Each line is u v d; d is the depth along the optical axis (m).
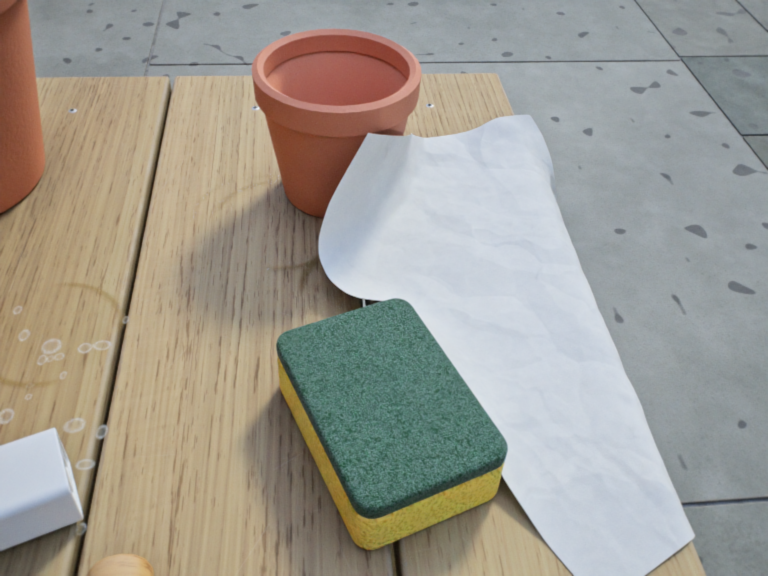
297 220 0.436
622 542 0.300
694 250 1.713
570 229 1.747
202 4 2.513
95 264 0.402
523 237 0.431
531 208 0.449
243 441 0.327
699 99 2.205
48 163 0.464
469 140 0.502
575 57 2.359
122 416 0.333
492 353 0.367
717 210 1.824
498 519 0.305
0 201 0.421
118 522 0.297
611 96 2.195
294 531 0.298
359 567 0.288
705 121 2.118
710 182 1.907
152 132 0.494
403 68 0.421
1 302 0.379
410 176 0.461
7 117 0.397
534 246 0.425
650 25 2.549
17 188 0.428
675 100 2.195
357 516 0.279
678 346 1.498
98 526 0.296
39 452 0.289
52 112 0.506
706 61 2.380
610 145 2.009
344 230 0.404
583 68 2.310
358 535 0.286
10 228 0.420
